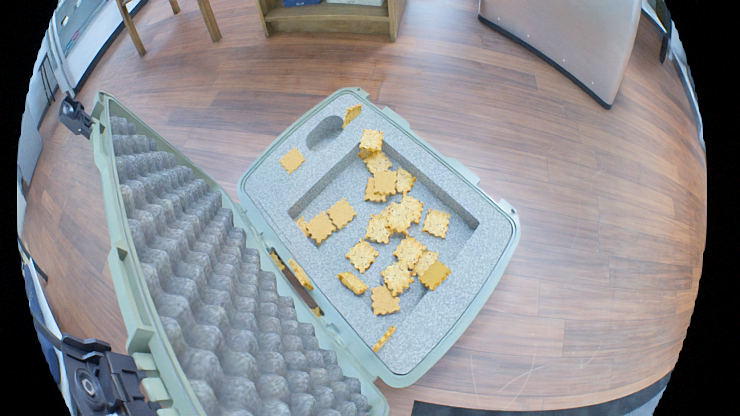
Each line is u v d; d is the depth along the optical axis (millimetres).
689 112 685
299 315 442
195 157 774
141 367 129
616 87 639
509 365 467
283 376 268
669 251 471
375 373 419
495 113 731
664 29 664
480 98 759
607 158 633
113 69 1223
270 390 228
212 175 736
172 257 252
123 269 165
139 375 124
